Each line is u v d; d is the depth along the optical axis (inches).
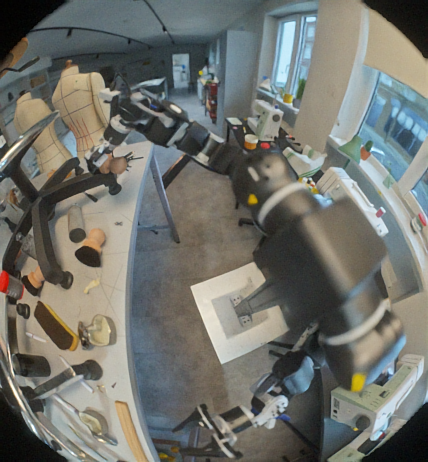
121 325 11.12
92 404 5.96
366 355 3.48
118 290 12.82
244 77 68.56
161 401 29.52
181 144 12.96
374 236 5.21
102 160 11.50
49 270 9.73
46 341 8.15
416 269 14.26
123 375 8.63
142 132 11.71
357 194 19.82
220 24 68.96
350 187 20.61
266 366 37.01
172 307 47.28
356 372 3.29
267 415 6.11
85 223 16.78
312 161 35.35
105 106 21.87
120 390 7.72
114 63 174.39
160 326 43.68
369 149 26.04
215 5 30.78
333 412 9.24
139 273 52.91
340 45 13.92
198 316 46.09
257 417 5.93
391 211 20.54
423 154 11.30
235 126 54.64
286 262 7.25
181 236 61.57
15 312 7.05
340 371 4.09
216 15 47.39
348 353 4.17
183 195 73.38
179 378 34.81
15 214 17.88
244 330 28.16
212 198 72.56
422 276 12.02
